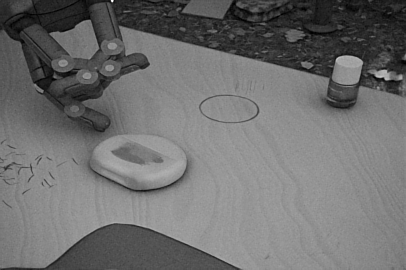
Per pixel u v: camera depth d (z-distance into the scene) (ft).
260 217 2.740
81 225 2.670
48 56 2.887
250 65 3.496
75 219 2.691
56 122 3.110
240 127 3.138
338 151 3.047
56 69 2.876
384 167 2.983
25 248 2.576
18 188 2.800
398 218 2.767
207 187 2.850
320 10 8.139
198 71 3.440
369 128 3.171
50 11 2.982
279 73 3.456
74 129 3.080
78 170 2.891
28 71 3.380
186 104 3.244
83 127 3.092
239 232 2.678
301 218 2.745
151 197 2.795
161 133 3.085
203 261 2.559
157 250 2.587
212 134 3.095
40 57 2.917
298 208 2.784
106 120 2.999
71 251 2.568
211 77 3.408
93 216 2.707
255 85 3.375
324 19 8.200
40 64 3.026
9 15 2.903
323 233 2.692
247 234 2.672
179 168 2.835
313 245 2.646
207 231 2.675
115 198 2.782
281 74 3.451
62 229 2.651
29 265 2.519
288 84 3.392
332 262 2.589
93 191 2.806
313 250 2.628
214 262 2.559
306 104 3.282
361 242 2.667
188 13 8.400
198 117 3.178
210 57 3.533
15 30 2.923
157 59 3.500
